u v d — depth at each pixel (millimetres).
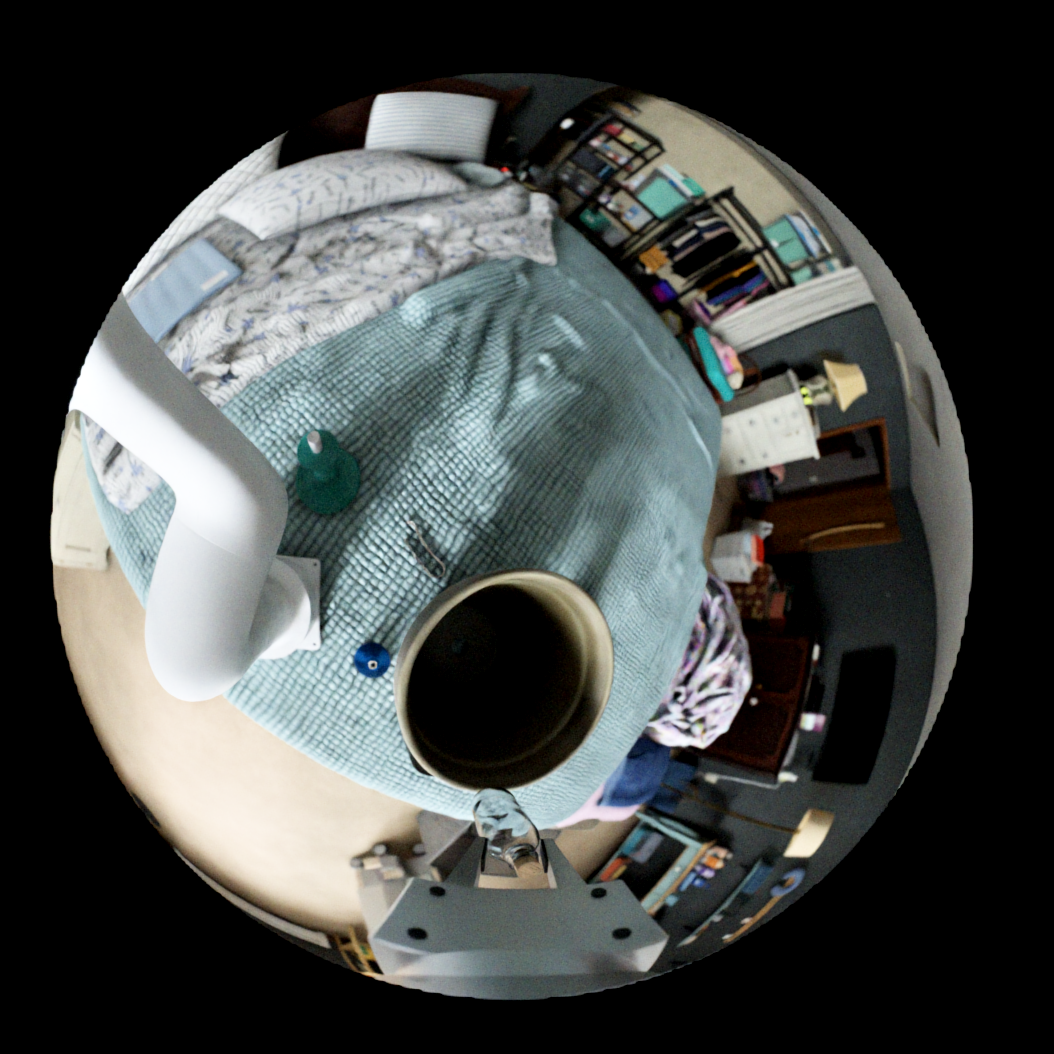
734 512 2626
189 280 152
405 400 437
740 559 1926
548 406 584
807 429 1307
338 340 377
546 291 644
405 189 343
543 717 337
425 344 460
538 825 468
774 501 2729
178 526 86
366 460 398
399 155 264
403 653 220
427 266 429
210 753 489
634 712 620
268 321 288
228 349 249
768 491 2546
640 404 753
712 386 1394
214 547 98
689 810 1394
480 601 419
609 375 710
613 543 632
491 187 590
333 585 361
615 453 663
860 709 763
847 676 1037
